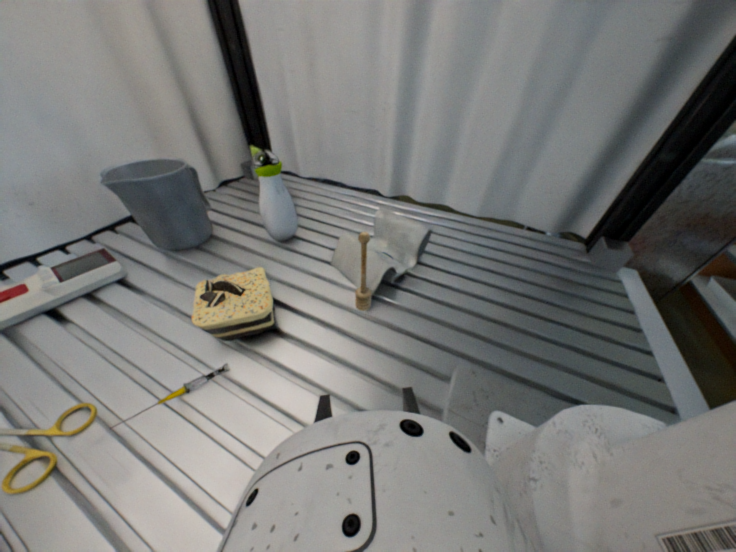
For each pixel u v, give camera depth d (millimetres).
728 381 1213
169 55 442
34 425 206
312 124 564
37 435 198
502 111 400
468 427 199
